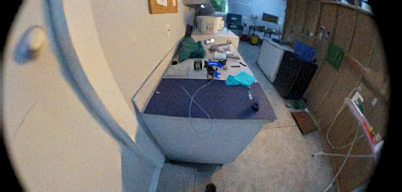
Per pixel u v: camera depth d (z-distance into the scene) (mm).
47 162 71
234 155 742
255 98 516
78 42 148
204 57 922
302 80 1391
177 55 979
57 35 106
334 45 675
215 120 446
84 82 198
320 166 682
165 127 534
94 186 194
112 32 266
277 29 4500
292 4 1459
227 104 493
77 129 197
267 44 2162
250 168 959
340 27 493
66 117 164
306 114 1295
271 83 2159
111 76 284
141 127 476
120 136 384
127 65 377
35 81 71
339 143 591
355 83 430
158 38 630
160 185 620
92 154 236
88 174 191
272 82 2190
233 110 464
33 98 67
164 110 474
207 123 474
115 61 308
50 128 107
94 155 243
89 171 199
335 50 677
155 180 643
